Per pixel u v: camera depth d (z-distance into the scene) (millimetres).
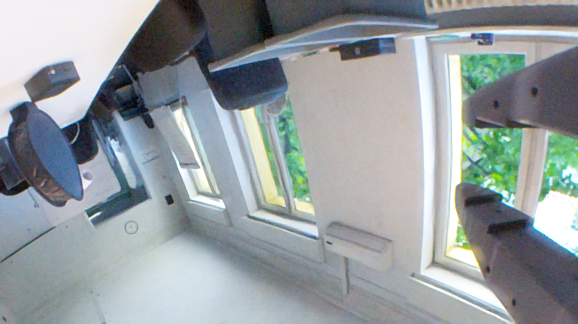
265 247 4946
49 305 6282
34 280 5894
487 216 53
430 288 2502
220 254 5746
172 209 6949
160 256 6528
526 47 999
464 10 1024
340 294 3854
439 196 2238
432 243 2541
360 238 2917
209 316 4427
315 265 4087
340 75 2022
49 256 5874
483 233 53
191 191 6346
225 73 1411
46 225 5568
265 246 4943
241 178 4375
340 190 2894
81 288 6508
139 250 6922
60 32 373
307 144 2850
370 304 3502
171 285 5425
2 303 5644
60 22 335
